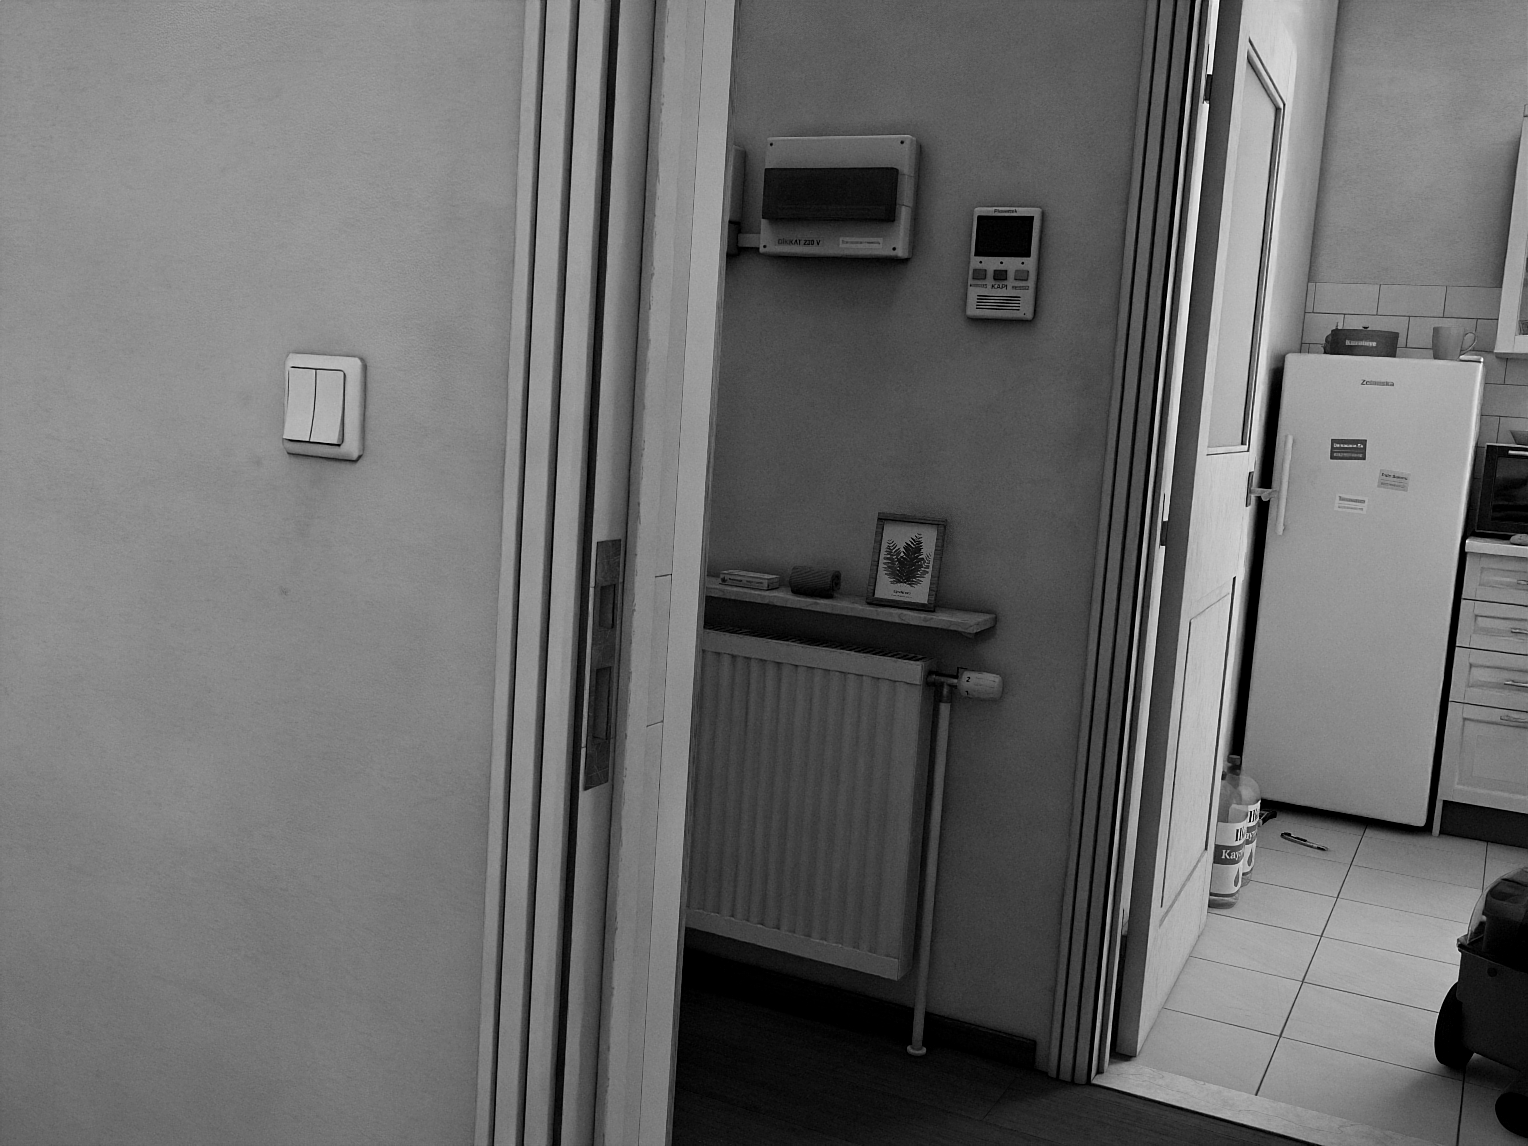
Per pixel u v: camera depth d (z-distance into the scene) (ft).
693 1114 8.136
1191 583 9.056
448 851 3.980
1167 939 9.817
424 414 3.902
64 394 4.531
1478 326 15.785
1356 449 14.473
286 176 4.056
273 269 4.104
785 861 9.275
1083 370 8.509
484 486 3.831
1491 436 15.811
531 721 3.755
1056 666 8.717
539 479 3.685
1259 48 9.159
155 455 4.371
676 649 5.322
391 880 4.080
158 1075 4.575
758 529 9.547
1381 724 14.565
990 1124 8.245
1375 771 14.624
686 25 3.731
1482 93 15.598
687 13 3.802
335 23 3.937
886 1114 8.281
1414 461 14.247
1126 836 8.756
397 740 4.031
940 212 8.826
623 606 3.841
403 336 3.914
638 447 3.782
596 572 3.714
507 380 3.772
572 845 3.785
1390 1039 9.748
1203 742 10.386
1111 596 8.482
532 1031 3.839
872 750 8.962
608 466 3.713
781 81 9.231
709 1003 9.601
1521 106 15.444
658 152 3.690
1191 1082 8.890
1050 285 8.558
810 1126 8.090
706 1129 7.982
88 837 4.638
